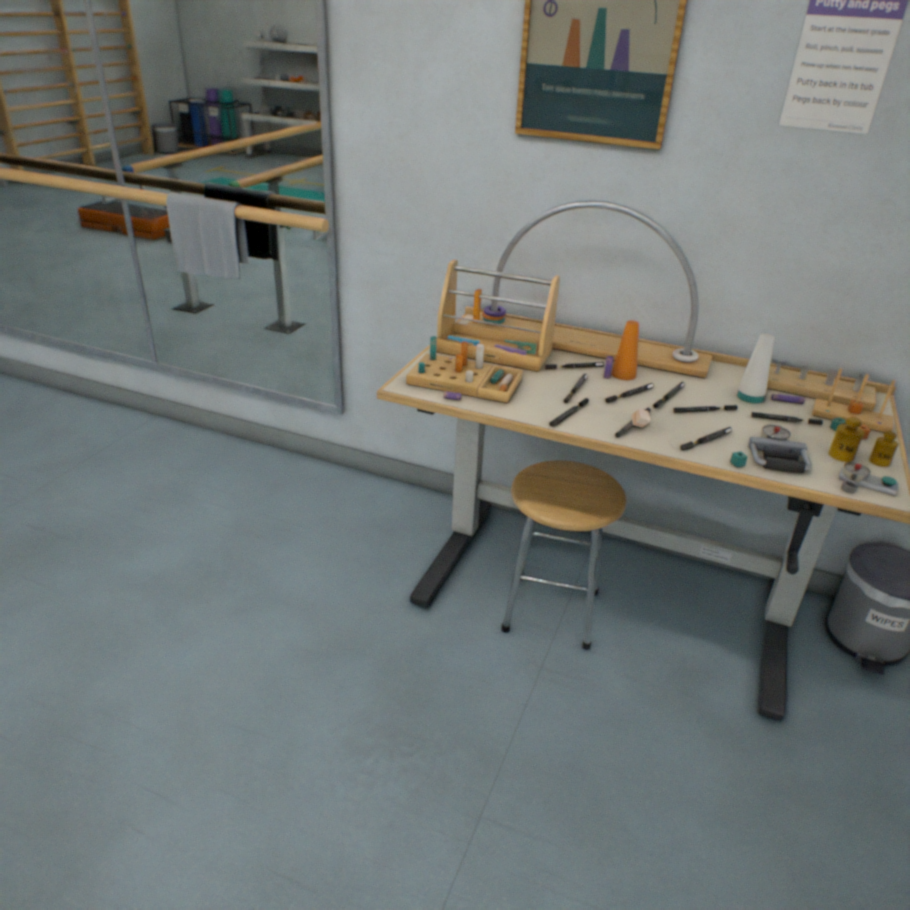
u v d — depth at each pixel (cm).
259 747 191.2
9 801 175.8
